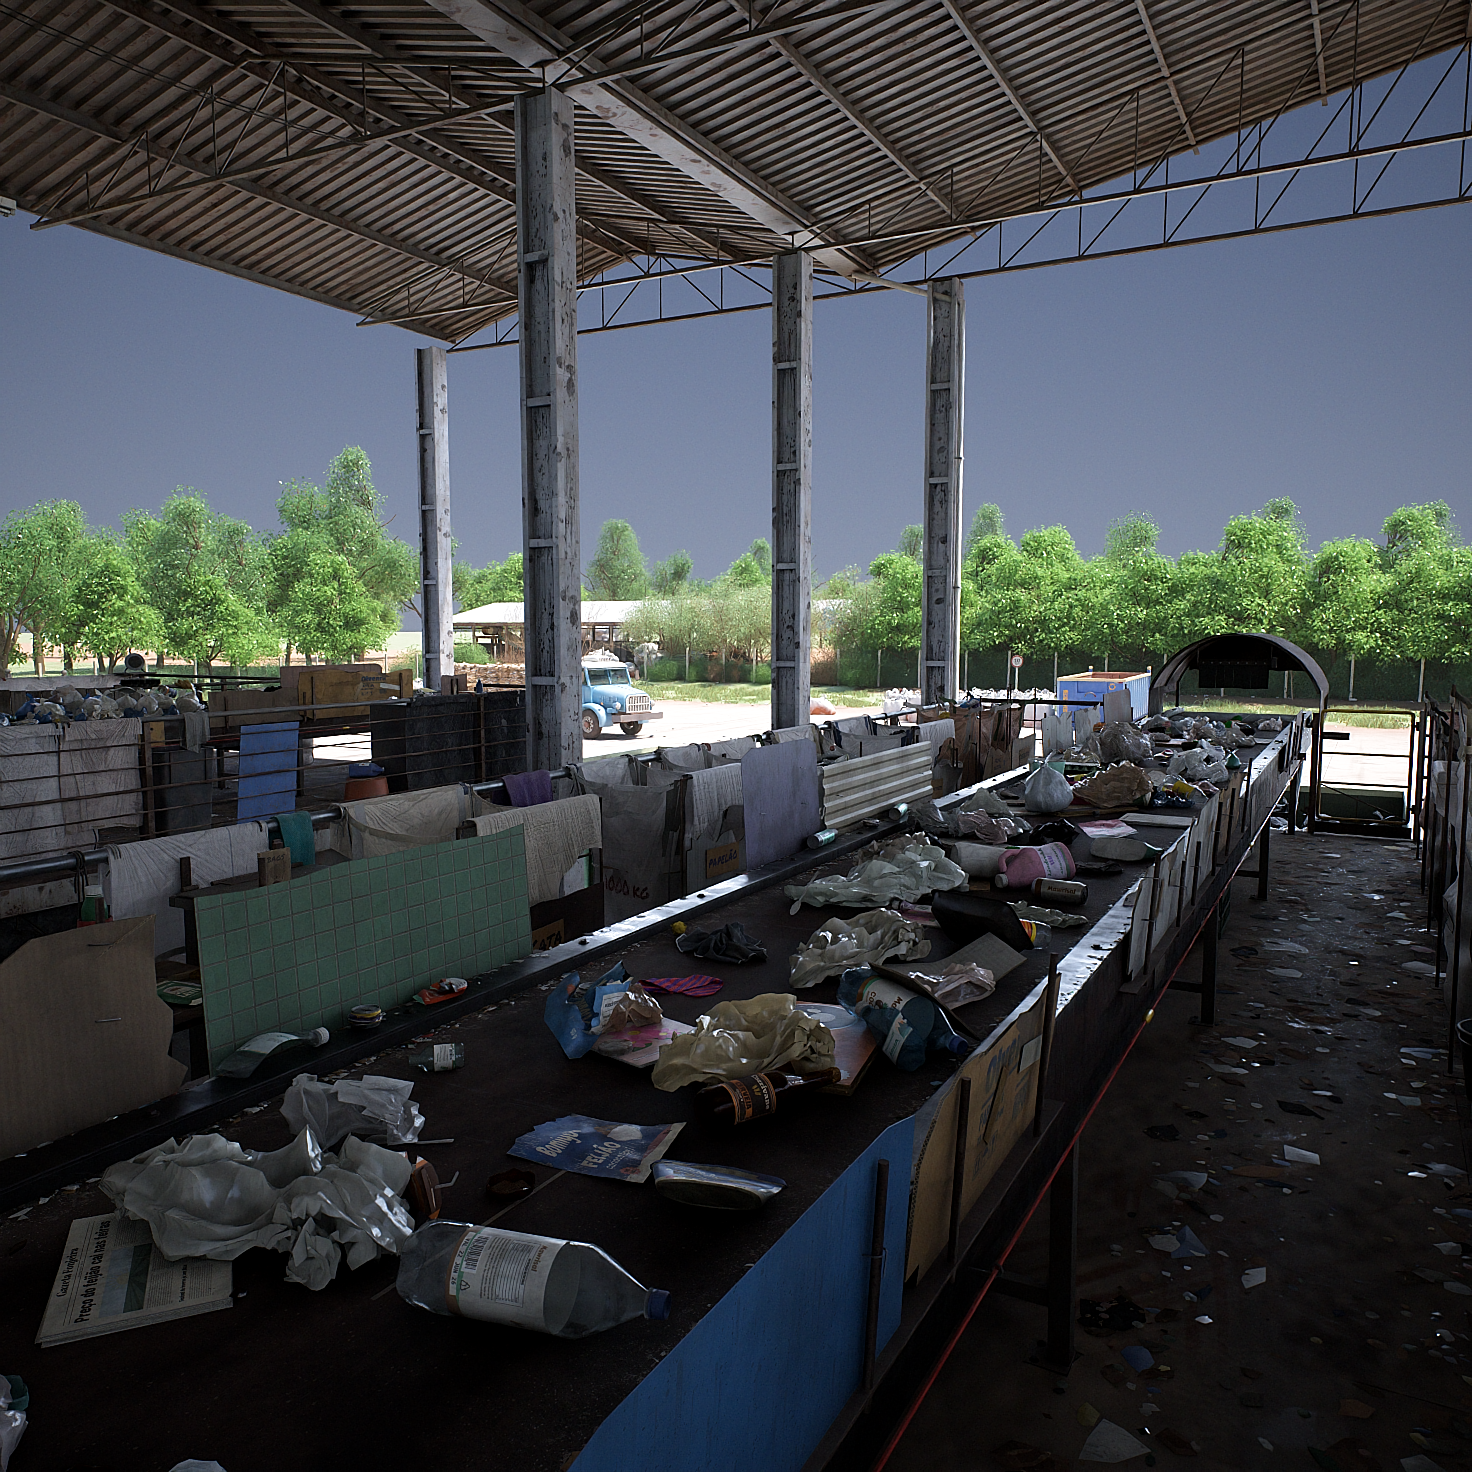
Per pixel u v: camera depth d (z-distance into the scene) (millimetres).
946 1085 2035
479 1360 1332
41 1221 1648
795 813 4205
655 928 3156
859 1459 1519
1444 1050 4660
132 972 1970
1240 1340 2770
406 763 10852
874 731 8477
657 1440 983
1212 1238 3228
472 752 11638
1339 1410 2526
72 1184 1751
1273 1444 2422
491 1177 1771
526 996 2637
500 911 2792
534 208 11466
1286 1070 4448
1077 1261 3108
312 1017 2302
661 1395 980
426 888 2580
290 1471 1160
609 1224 1632
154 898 3570
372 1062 2239
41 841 7908
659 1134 1875
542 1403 1259
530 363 11627
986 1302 2919
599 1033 2272
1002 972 2666
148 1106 1952
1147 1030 4882
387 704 10965
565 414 11551
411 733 10889
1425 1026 4944
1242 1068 4466
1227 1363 2684
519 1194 1718
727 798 5335
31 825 7845
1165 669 11076
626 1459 939
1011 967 2666
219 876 3748
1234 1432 2457
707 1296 1457
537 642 11898
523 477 11683
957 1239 1697
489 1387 1285
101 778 8268
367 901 2432
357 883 2410
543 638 11858
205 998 2097
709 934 3068
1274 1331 2806
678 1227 1624
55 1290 1456
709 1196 1657
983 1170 1899
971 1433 2449
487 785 4892
